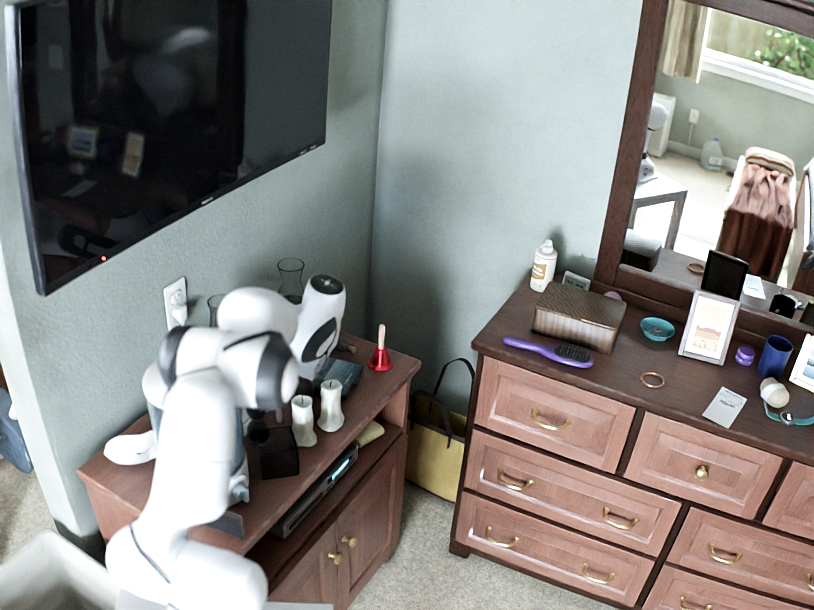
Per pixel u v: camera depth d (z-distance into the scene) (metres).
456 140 2.244
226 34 1.407
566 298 1.974
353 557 1.967
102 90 1.164
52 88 1.058
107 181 1.254
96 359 1.507
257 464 1.573
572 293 1.999
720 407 1.754
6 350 1.336
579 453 1.923
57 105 1.082
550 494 2.034
